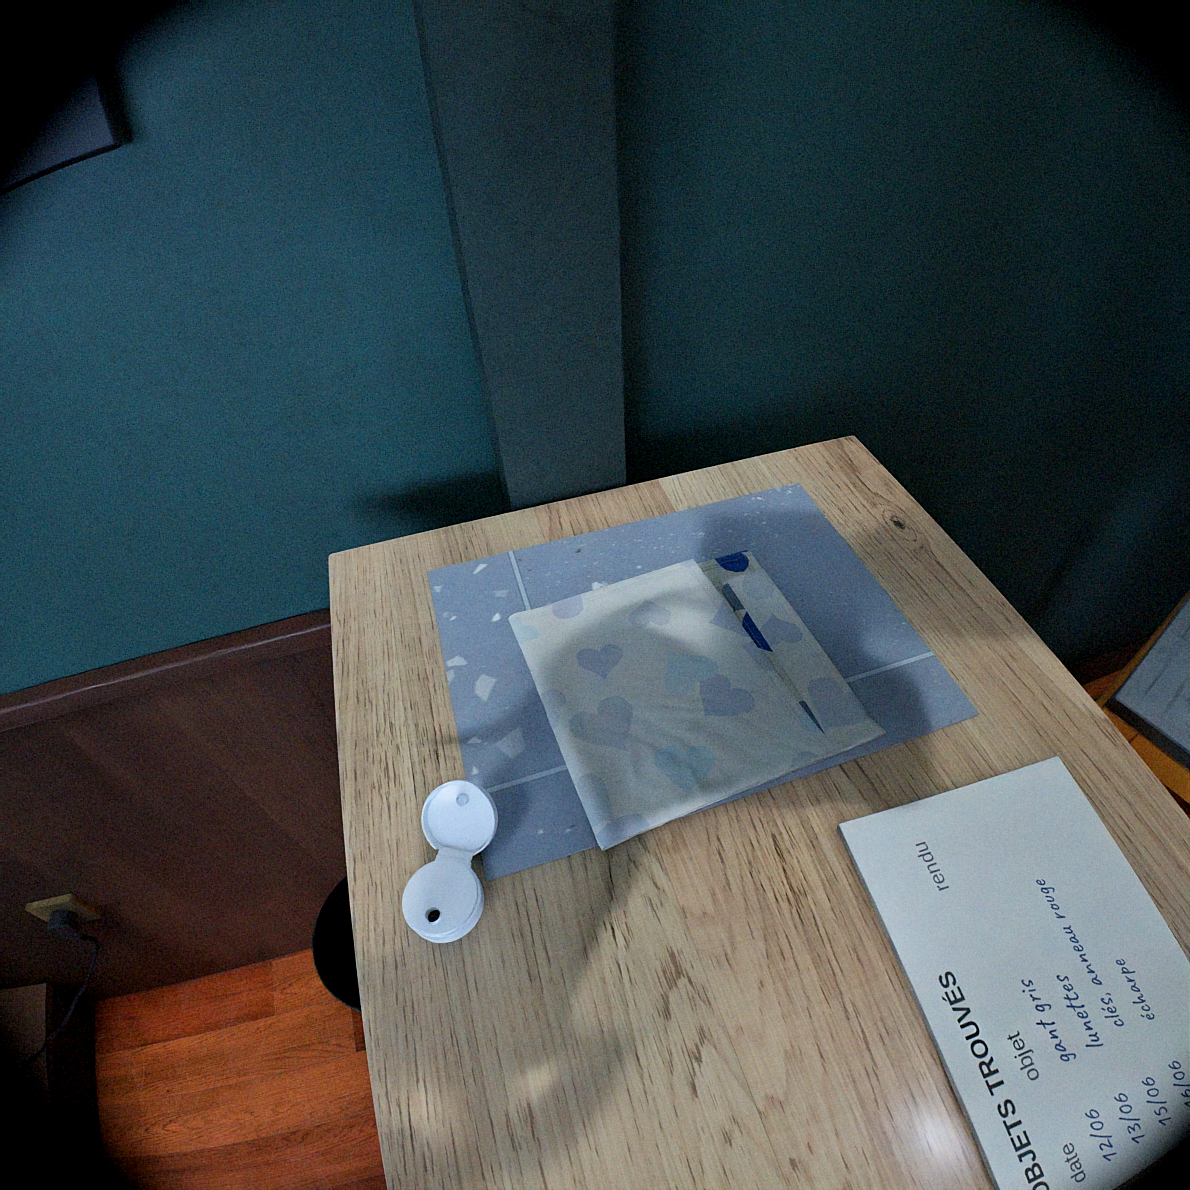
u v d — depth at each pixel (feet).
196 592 1.924
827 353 2.042
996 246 1.929
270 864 3.133
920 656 1.435
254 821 2.822
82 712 2.048
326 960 2.712
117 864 2.735
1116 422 2.795
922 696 1.368
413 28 1.141
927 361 2.193
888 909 1.076
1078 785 1.227
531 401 1.585
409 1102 0.917
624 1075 0.944
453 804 1.155
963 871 1.111
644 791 1.228
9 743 2.027
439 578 1.616
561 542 1.691
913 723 1.327
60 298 1.250
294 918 3.658
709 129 1.457
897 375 2.198
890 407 2.297
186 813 2.625
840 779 1.254
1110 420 2.769
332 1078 3.560
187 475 1.654
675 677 1.395
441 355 1.662
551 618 1.515
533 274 1.366
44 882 2.661
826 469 1.872
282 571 1.978
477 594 1.579
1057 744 1.287
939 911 1.069
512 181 1.219
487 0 0.984
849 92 1.475
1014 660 1.426
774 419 2.171
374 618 1.540
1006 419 2.541
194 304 1.372
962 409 2.420
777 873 1.141
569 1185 0.849
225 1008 3.790
